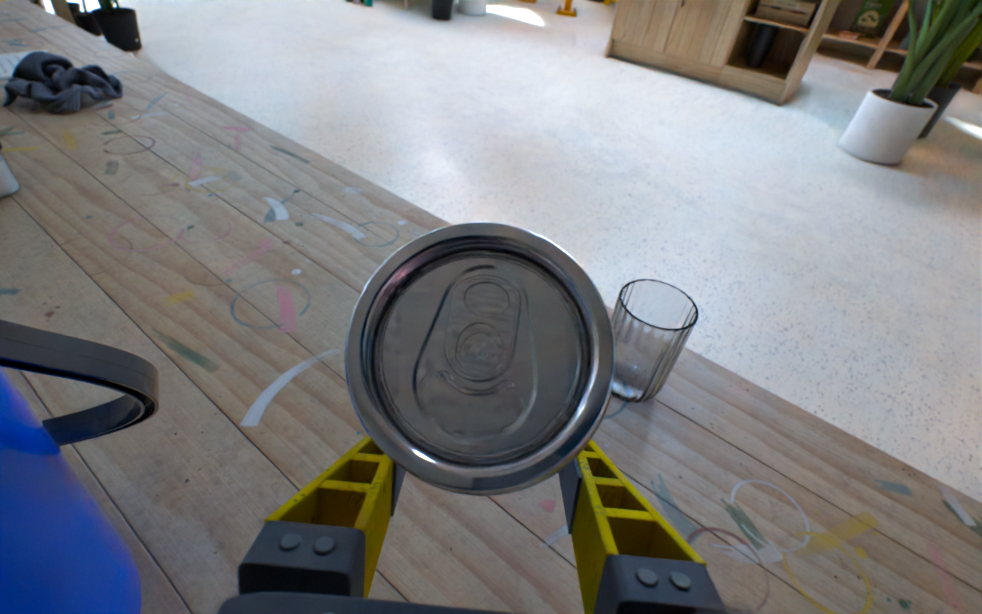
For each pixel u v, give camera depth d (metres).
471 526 0.356
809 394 1.515
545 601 0.323
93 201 0.627
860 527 0.382
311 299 0.524
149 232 0.588
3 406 0.197
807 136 3.262
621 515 0.125
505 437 0.107
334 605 0.090
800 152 3.034
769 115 3.524
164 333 0.470
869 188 2.717
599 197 2.364
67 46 1.063
